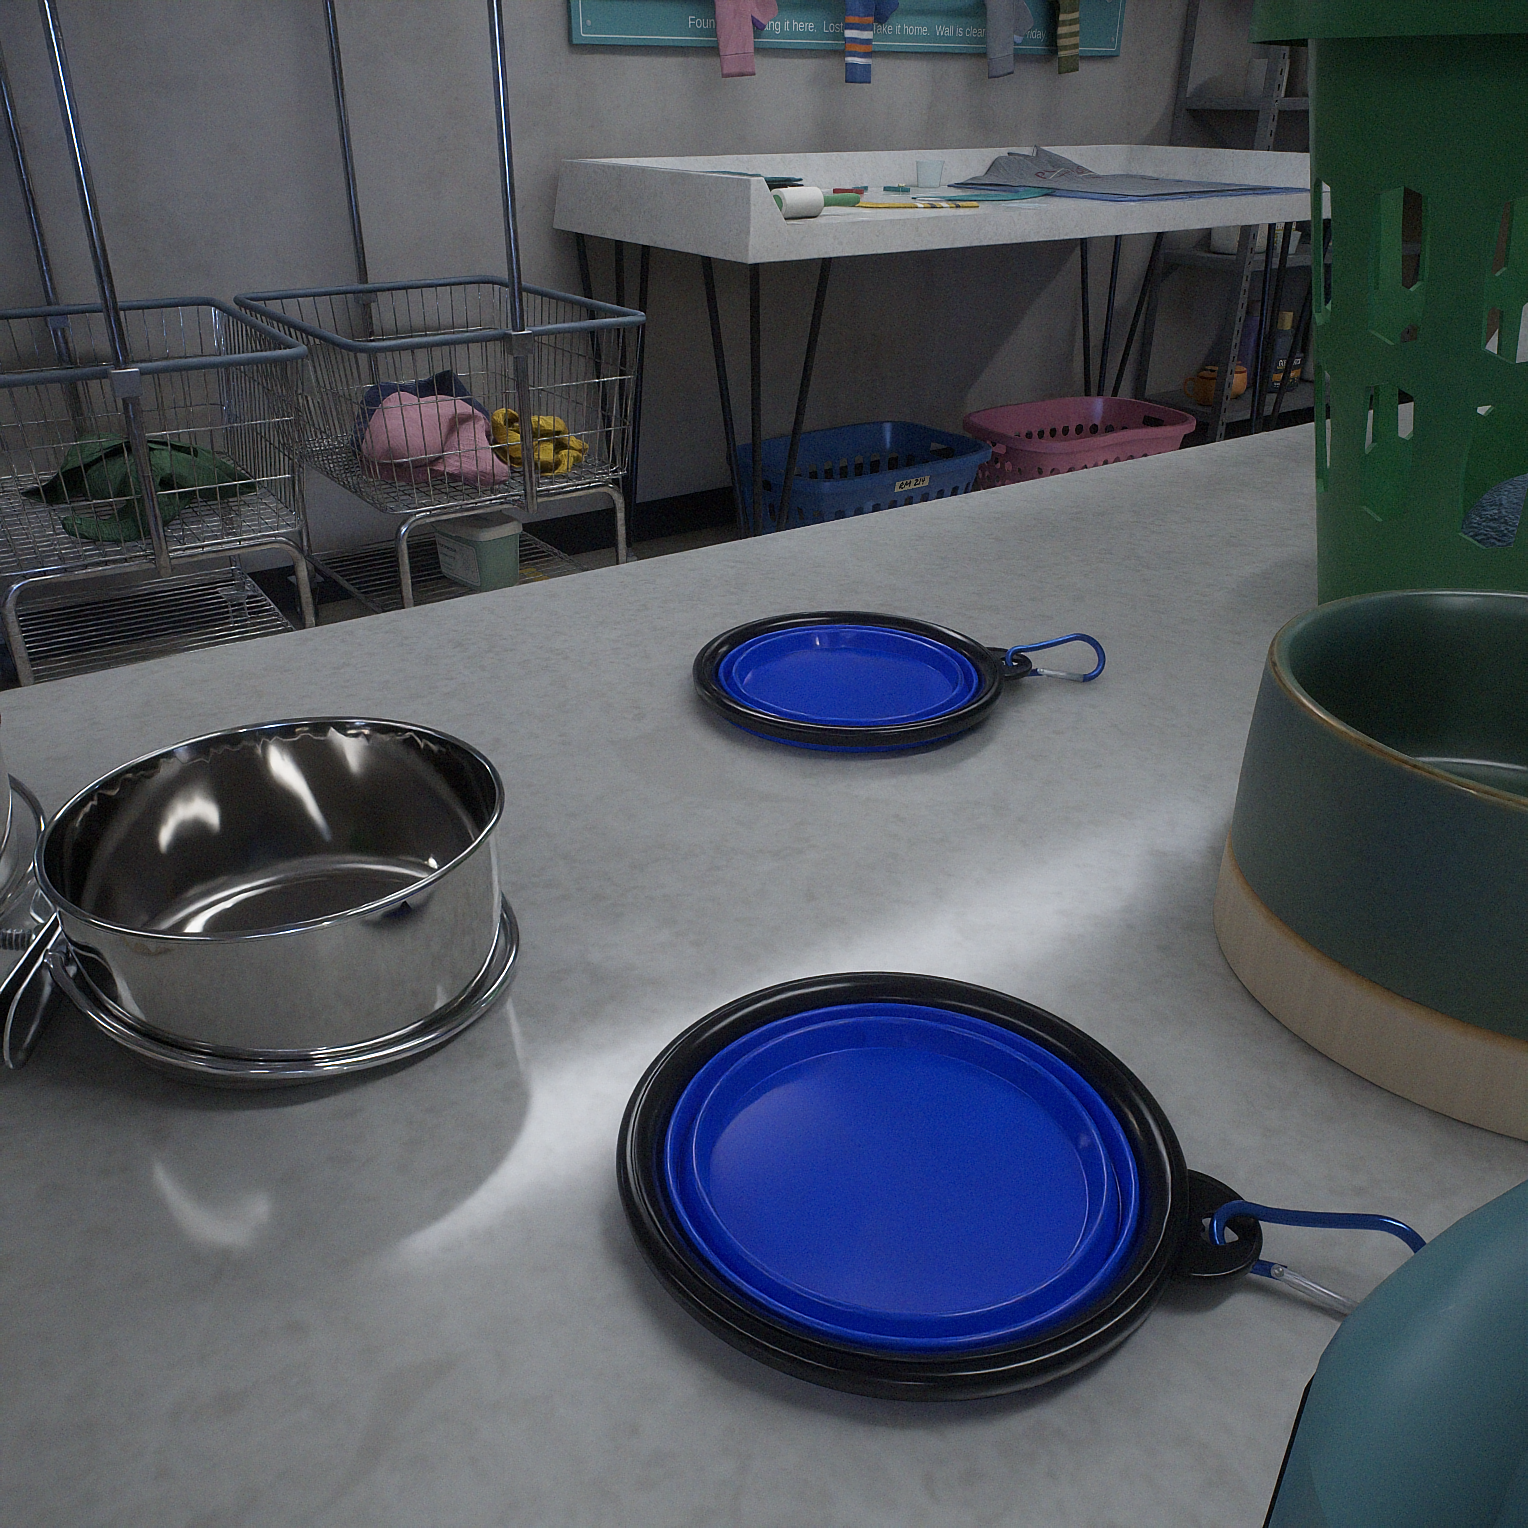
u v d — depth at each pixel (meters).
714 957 0.387
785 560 0.710
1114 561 0.711
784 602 0.652
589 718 0.532
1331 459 0.589
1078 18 3.439
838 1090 0.333
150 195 2.481
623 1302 0.277
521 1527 0.234
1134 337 4.151
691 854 0.439
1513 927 0.302
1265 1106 0.332
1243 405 4.135
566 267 3.001
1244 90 4.012
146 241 2.507
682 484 3.401
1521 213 0.733
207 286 2.596
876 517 0.781
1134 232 2.880
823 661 0.580
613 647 0.599
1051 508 0.800
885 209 2.703
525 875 0.427
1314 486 0.847
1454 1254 0.132
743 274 3.268
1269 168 3.390
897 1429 0.252
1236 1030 0.359
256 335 2.524
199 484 2.179
